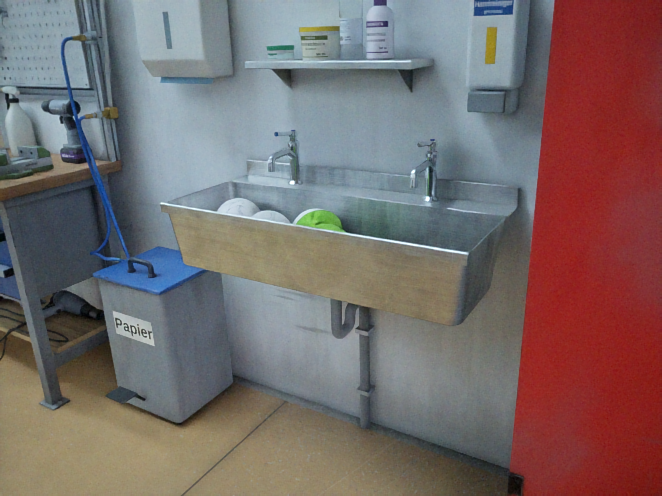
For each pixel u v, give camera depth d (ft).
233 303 7.243
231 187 6.131
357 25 4.893
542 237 3.296
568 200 3.157
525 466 3.839
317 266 4.690
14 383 7.661
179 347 6.421
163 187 7.236
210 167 6.712
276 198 5.881
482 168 5.039
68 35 7.258
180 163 6.946
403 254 4.180
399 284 4.336
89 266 7.449
